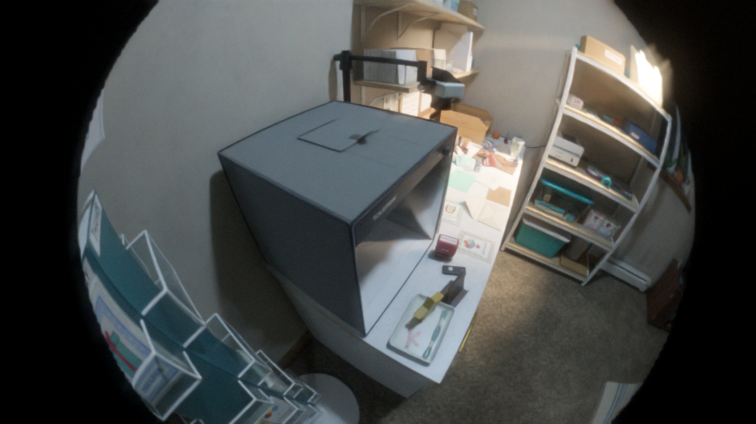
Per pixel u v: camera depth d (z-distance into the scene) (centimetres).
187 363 17.3
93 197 9.5
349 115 58.6
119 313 8.6
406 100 113.4
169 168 37.3
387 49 71.1
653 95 52.4
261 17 39.3
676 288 62.4
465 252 76.5
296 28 49.1
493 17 110.3
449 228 85.0
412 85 72.1
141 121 26.9
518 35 109.3
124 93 19.4
